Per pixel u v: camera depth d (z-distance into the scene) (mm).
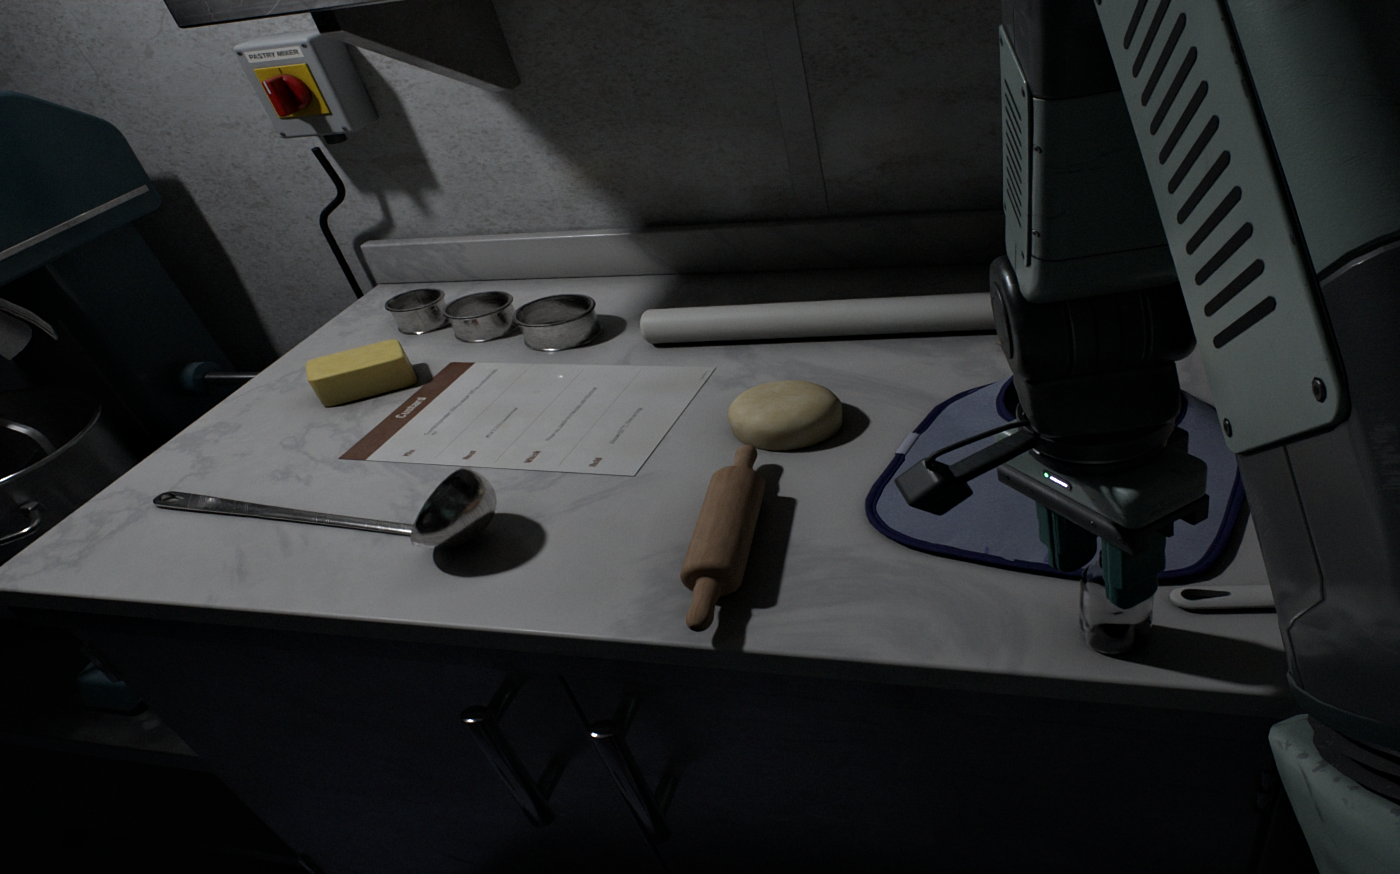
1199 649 647
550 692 870
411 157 1301
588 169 1252
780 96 1127
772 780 884
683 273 1294
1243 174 152
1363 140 134
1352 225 134
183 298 1467
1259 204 149
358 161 1325
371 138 1295
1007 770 787
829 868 977
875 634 701
